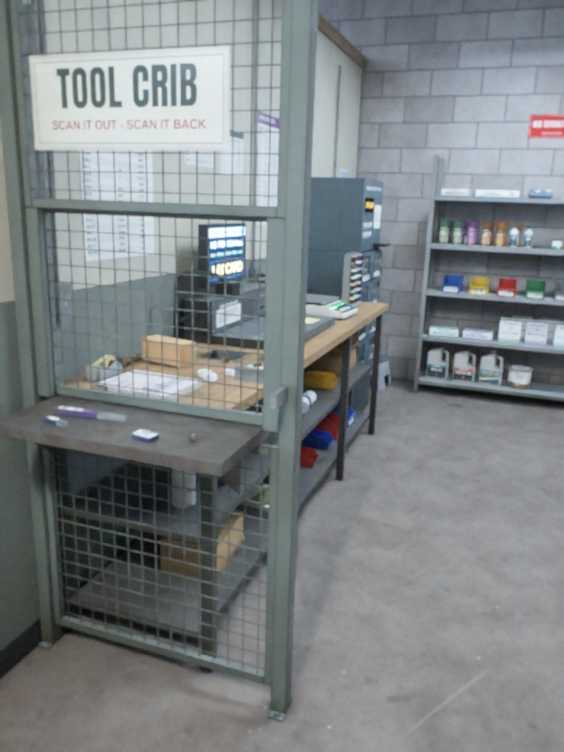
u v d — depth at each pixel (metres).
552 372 5.465
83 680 2.096
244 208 1.645
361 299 4.654
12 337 1.963
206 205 1.679
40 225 1.879
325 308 3.568
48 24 1.950
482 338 5.272
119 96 1.672
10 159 1.835
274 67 3.634
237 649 2.266
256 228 3.664
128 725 1.922
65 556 2.249
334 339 3.042
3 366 1.942
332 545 2.983
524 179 5.188
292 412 1.722
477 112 5.187
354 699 2.054
